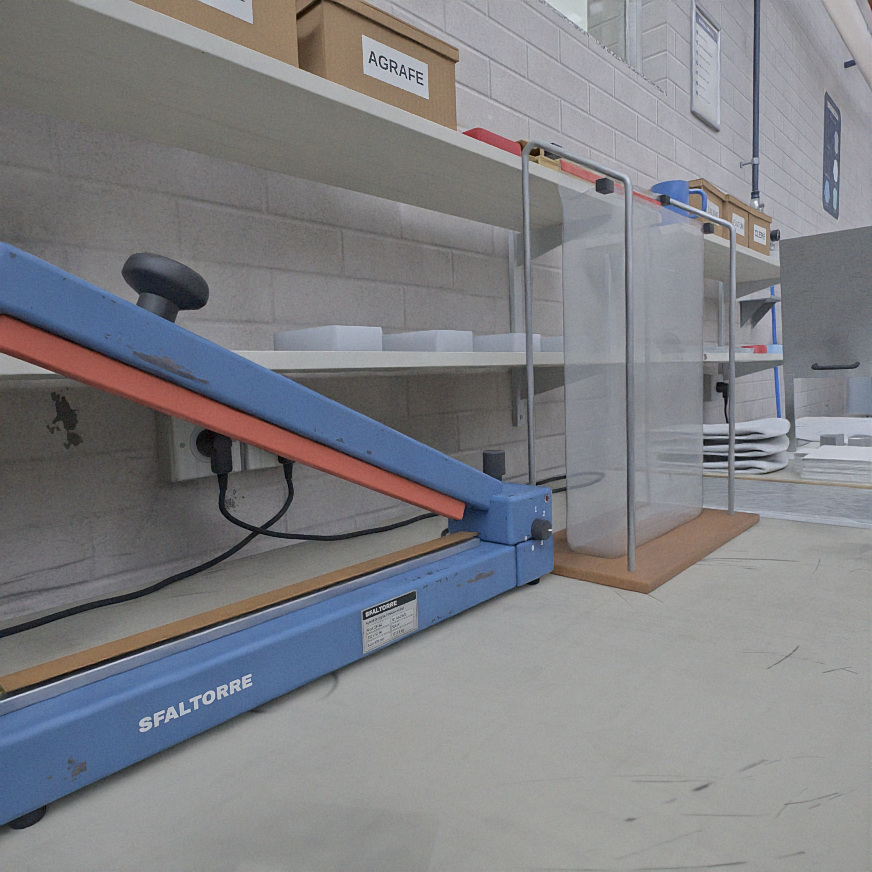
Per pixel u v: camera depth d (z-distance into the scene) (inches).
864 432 75.06
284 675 16.79
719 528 31.99
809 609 22.28
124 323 14.34
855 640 19.68
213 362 15.96
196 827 12.44
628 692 17.02
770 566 27.17
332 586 19.39
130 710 13.84
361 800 13.05
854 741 14.46
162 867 11.43
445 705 16.69
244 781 13.82
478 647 20.17
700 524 32.94
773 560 27.98
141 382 14.97
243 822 12.53
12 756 12.21
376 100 26.76
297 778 13.85
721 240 58.17
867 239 52.09
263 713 16.63
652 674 17.97
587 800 12.80
